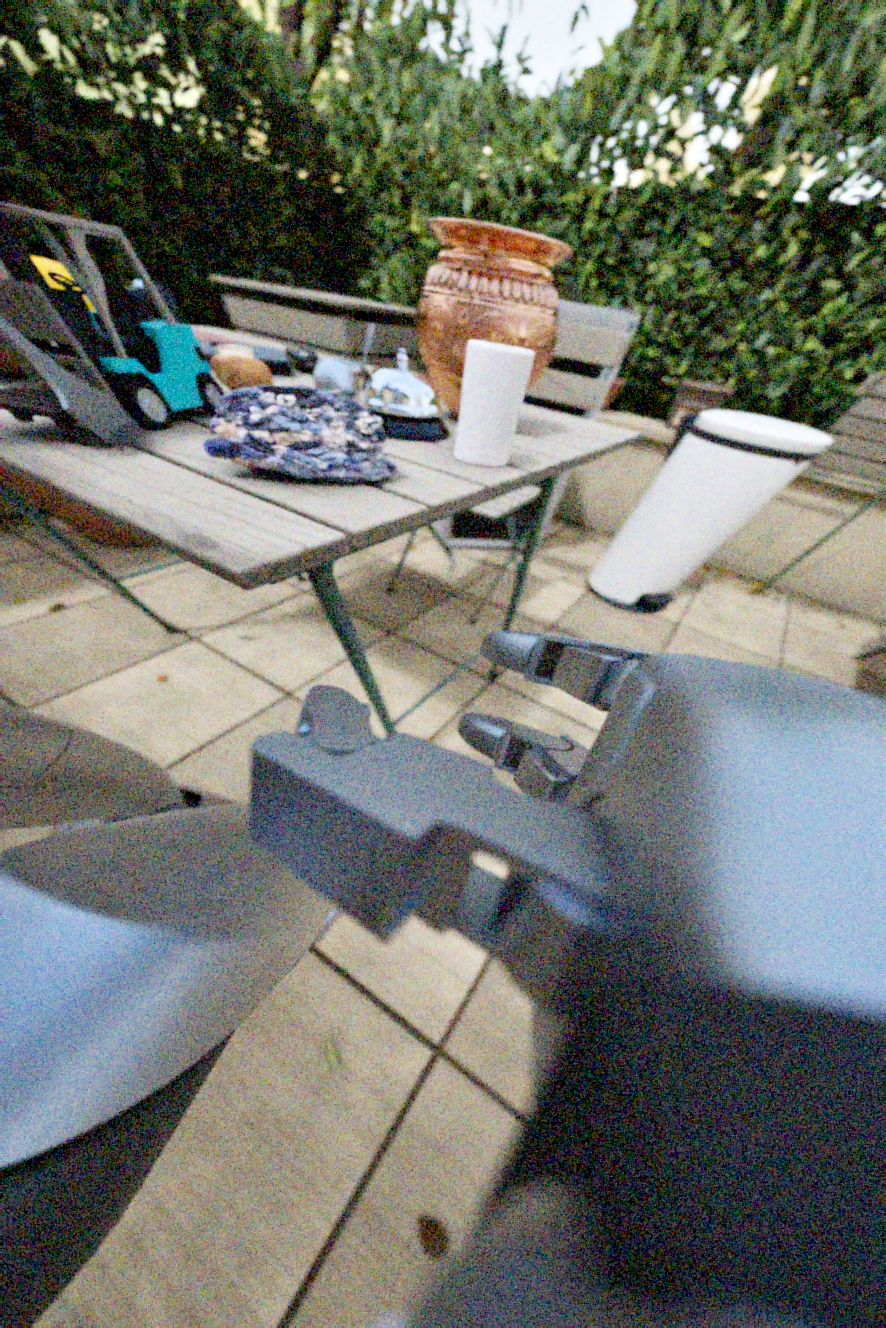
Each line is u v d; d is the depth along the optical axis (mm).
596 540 1730
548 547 1607
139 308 204
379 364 1297
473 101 1229
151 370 217
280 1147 412
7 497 537
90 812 270
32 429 199
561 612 1254
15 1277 52
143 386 206
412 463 241
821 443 779
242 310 1262
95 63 1010
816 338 1220
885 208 1000
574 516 1839
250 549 141
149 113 1107
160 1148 73
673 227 1192
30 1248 52
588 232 1281
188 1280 351
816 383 1317
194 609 1028
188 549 137
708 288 1237
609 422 1416
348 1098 443
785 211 1128
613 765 50
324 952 537
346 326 1128
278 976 100
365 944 549
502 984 536
